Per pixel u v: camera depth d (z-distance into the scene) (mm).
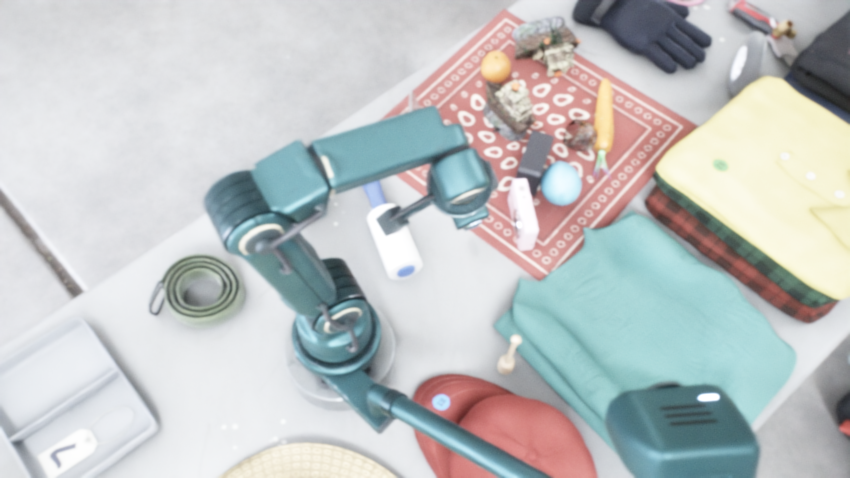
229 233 603
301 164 620
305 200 609
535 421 890
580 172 1180
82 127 2118
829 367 1822
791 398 1783
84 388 996
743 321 986
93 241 1946
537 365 1004
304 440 969
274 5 2360
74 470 946
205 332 1039
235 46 2276
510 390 1006
